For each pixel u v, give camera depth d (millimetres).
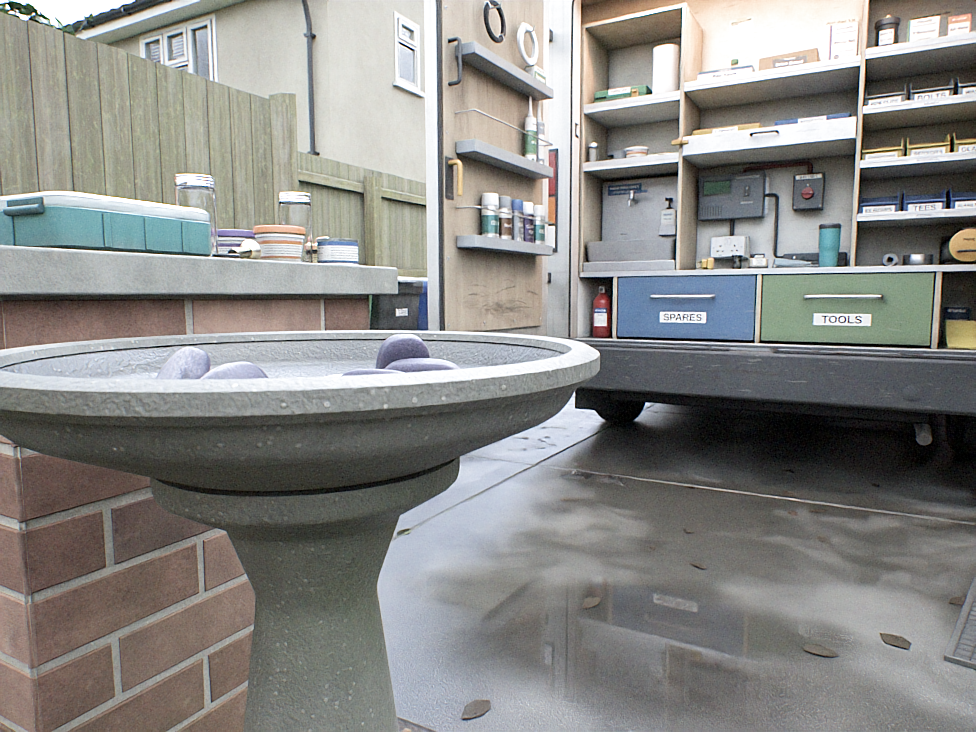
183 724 822
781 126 2661
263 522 450
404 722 1185
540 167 2677
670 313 2951
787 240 2995
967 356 2363
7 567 670
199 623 832
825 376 2523
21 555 651
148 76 2741
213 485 428
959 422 2949
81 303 688
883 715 1199
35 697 668
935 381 2354
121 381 332
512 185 2651
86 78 2527
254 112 3215
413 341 609
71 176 2497
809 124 2612
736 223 3094
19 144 2341
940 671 1339
